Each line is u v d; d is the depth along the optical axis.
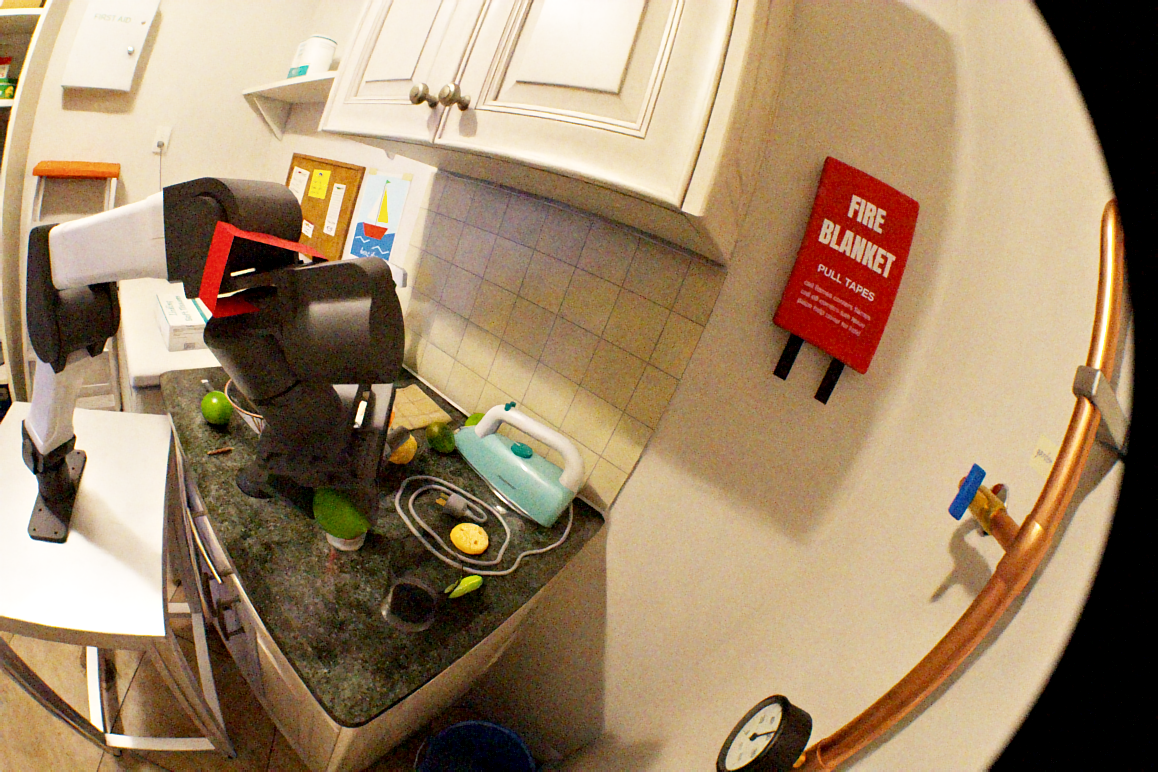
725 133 0.283
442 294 0.973
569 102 0.387
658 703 0.617
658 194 0.331
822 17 0.364
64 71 0.712
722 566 0.593
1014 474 0.095
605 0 0.329
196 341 0.884
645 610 0.688
